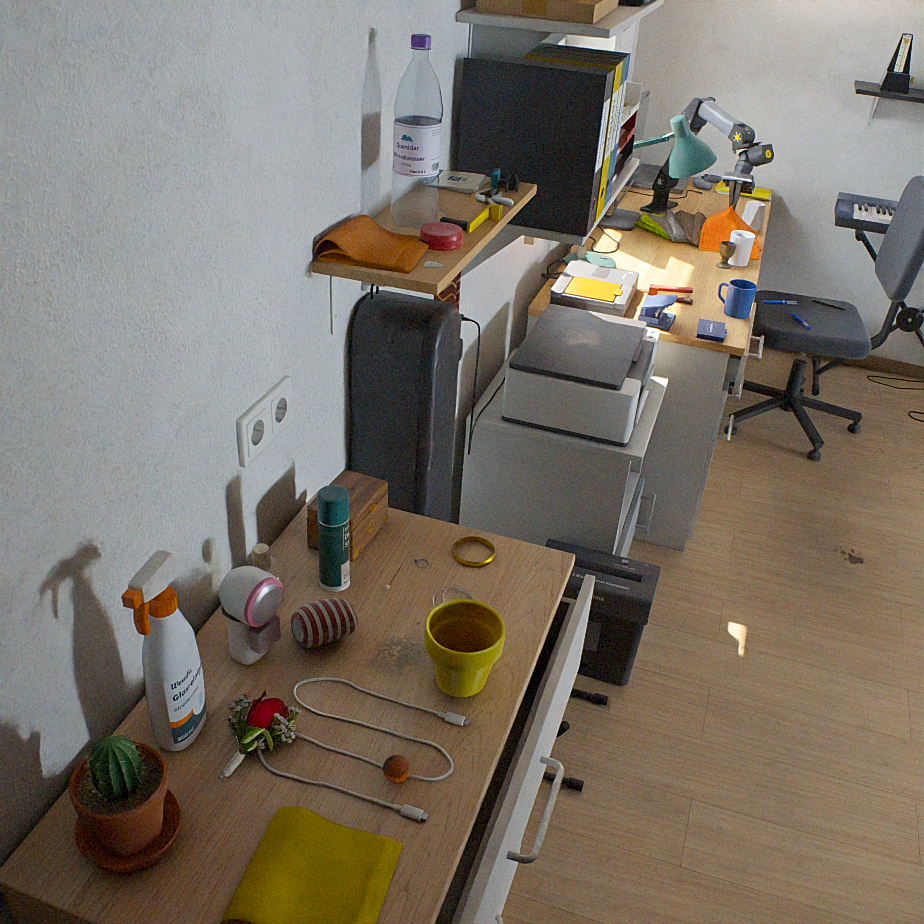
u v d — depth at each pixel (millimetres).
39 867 966
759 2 3647
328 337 1535
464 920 977
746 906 1959
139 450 1086
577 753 2289
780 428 3711
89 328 949
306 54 1247
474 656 1141
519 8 1739
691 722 2392
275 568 1402
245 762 1100
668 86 3922
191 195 1069
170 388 1120
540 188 1880
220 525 1321
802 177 3927
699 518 3159
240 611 1153
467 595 1376
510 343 2846
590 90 1751
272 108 1196
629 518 2659
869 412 3869
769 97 3812
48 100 819
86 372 961
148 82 947
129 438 1061
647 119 4019
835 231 3992
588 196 1856
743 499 3270
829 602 2823
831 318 3490
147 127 963
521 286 2815
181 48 985
